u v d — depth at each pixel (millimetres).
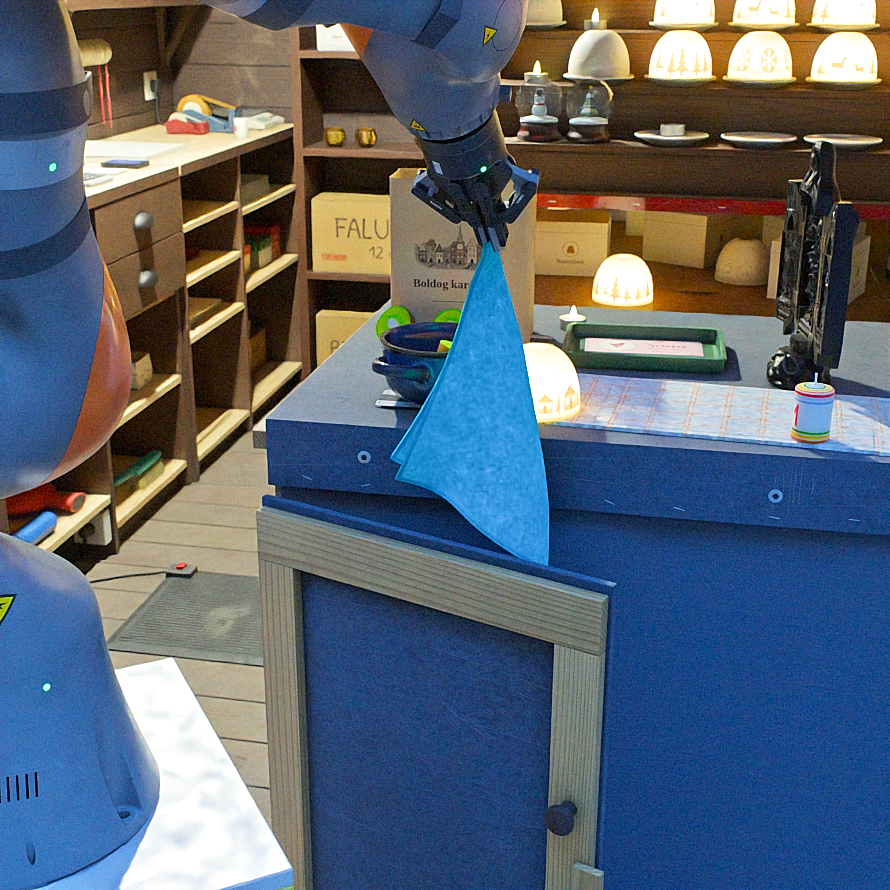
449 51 976
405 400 1498
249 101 4357
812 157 1477
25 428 908
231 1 868
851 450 1348
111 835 1014
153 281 3218
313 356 4406
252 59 4307
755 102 2058
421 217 1692
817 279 1496
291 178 4386
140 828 1043
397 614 1399
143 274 3207
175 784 1102
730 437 1379
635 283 2107
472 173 1160
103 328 930
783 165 1969
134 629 2848
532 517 1352
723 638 1443
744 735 1481
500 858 1424
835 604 1399
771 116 2060
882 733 1442
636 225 2684
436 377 1425
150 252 3249
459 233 1692
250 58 4307
